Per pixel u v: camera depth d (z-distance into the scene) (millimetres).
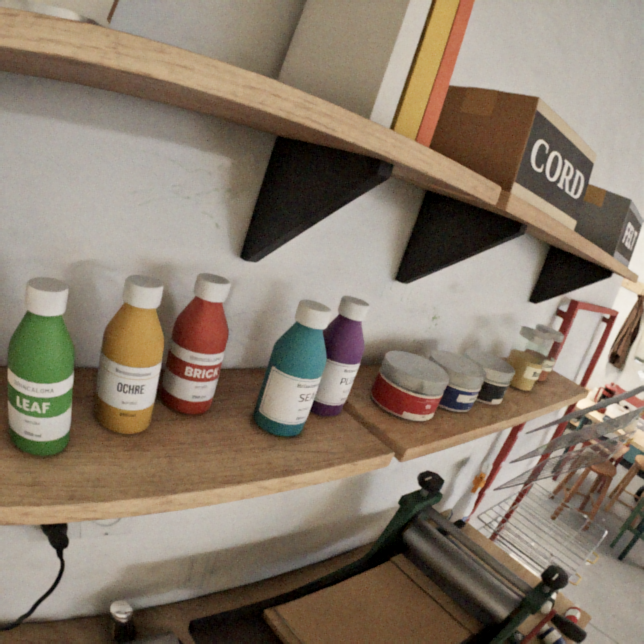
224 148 453
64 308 294
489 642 573
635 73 992
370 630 575
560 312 1135
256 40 418
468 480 1260
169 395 434
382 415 574
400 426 559
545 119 453
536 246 930
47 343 282
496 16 595
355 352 507
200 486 348
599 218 765
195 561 689
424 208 651
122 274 441
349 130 290
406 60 322
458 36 341
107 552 566
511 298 945
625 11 850
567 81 779
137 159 403
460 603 693
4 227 347
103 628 580
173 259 470
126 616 553
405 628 590
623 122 1028
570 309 1111
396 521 764
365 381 661
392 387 577
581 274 906
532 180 479
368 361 731
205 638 504
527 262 930
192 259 484
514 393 805
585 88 834
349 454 466
